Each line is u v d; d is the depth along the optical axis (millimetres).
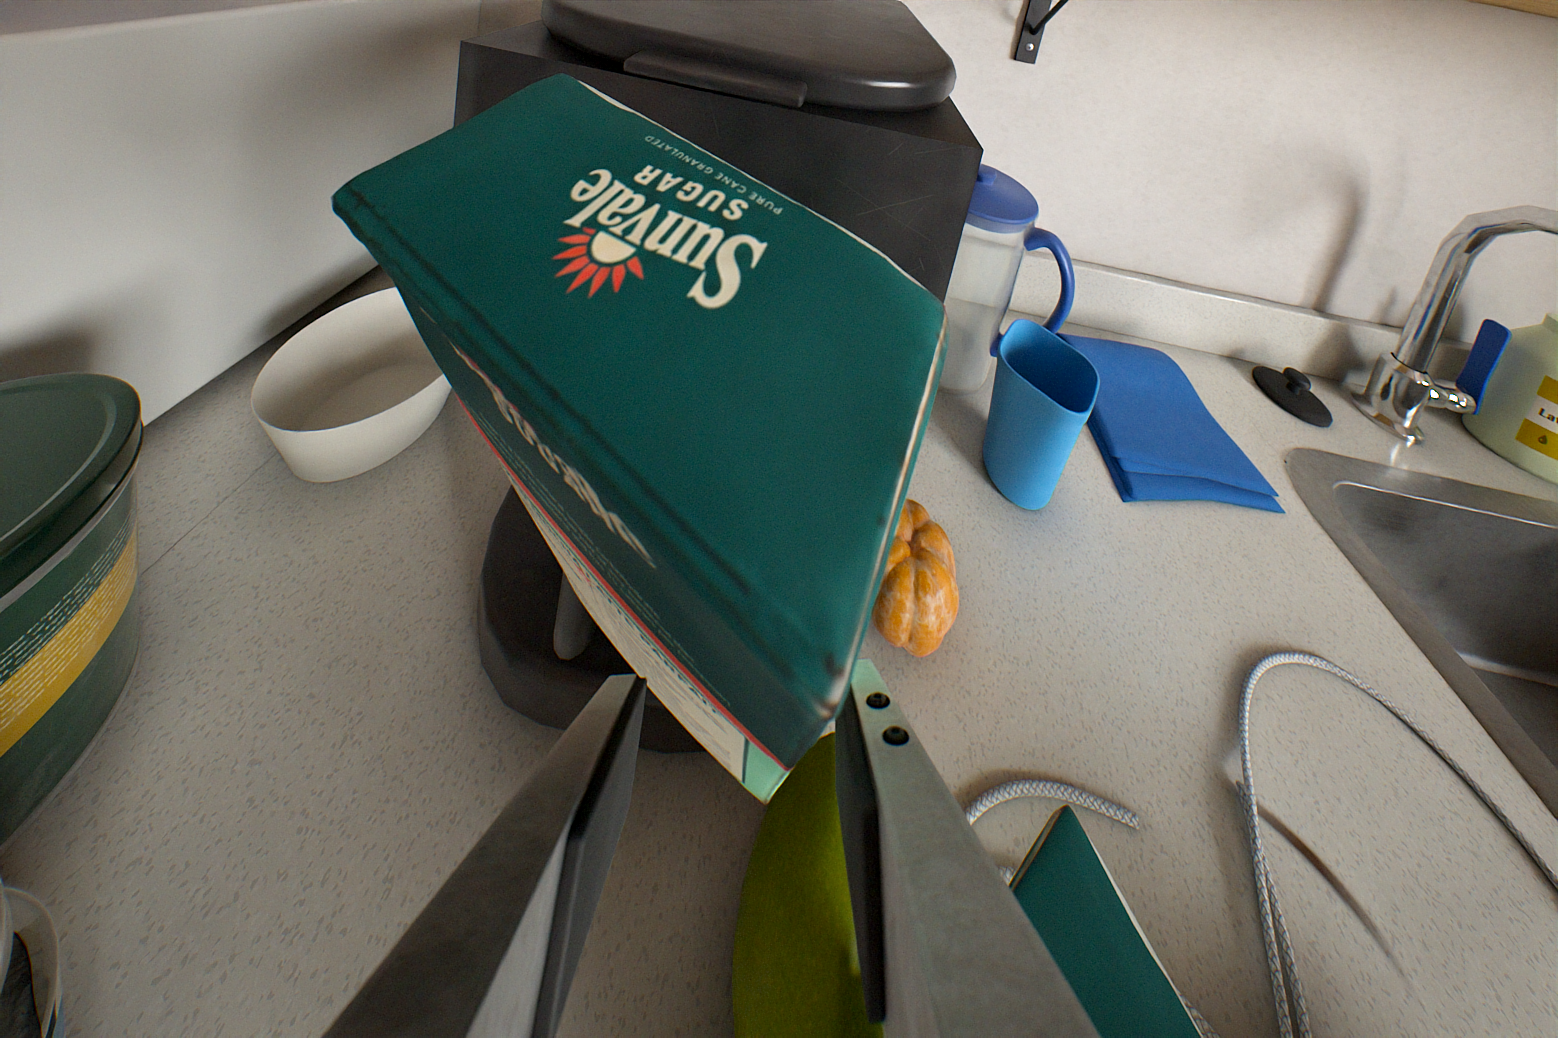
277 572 232
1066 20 482
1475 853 220
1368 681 272
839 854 157
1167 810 215
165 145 250
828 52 175
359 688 205
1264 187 497
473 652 220
